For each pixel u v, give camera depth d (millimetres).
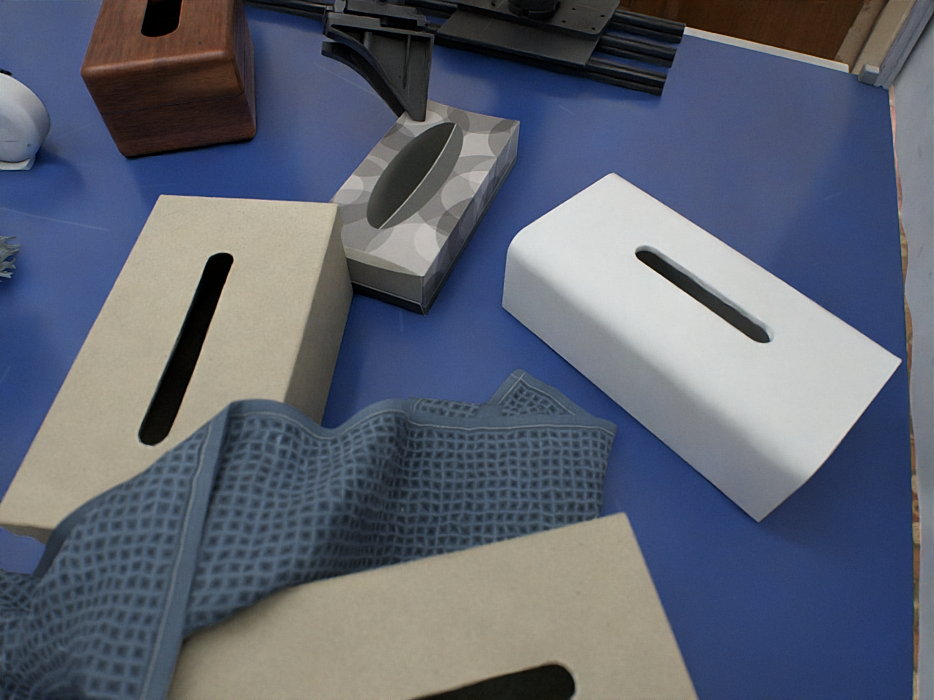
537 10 760
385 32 555
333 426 456
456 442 421
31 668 299
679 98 728
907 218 596
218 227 439
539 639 283
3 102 575
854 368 392
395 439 368
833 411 373
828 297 541
